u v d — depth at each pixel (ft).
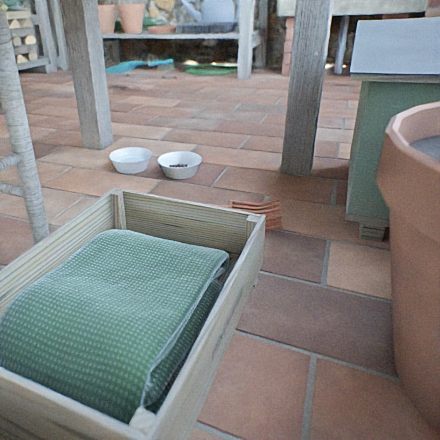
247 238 2.119
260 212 2.828
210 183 3.354
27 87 7.442
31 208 2.134
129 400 1.309
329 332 1.843
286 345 1.799
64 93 6.876
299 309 1.980
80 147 4.328
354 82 6.808
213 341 1.480
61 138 4.604
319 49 2.961
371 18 7.733
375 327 1.861
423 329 1.285
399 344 1.504
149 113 5.505
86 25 3.656
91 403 1.346
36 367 1.465
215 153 3.987
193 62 9.553
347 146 4.028
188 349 1.637
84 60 3.804
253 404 1.535
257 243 2.003
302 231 2.625
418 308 1.281
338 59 7.484
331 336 1.821
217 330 1.511
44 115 5.613
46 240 1.973
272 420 1.476
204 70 8.542
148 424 1.105
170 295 1.704
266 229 2.604
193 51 9.375
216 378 1.643
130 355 1.380
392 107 2.152
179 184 3.351
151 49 9.790
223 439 1.421
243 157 3.858
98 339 1.453
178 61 9.631
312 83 3.076
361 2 6.425
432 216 1.043
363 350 1.746
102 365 1.386
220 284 1.972
